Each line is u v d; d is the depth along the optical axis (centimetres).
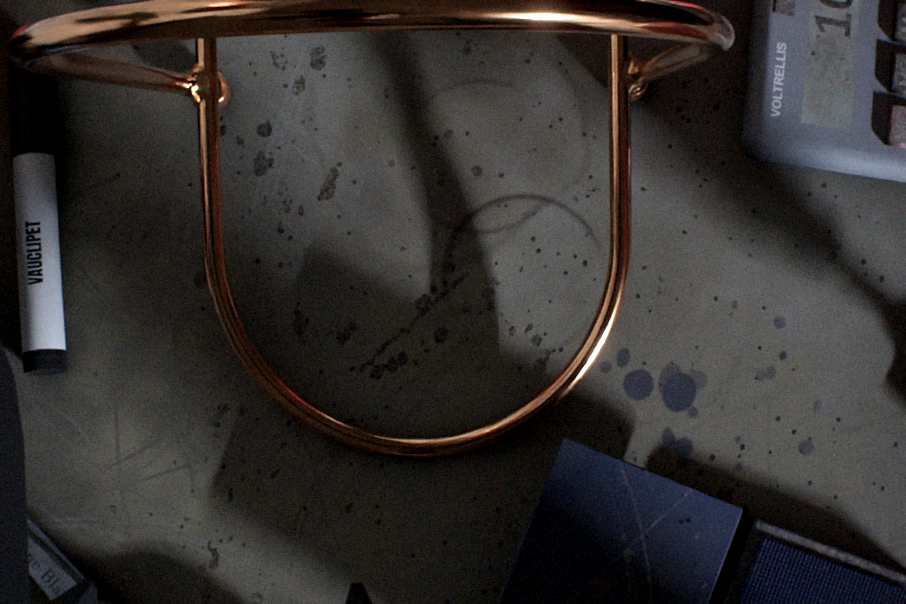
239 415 49.3
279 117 51.2
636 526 45.9
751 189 50.1
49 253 49.2
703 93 50.8
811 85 48.8
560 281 49.7
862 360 48.8
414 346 49.5
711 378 48.9
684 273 49.6
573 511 45.6
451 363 49.3
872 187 50.0
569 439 45.9
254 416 49.2
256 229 50.5
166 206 50.8
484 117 51.0
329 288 50.0
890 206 49.8
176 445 49.1
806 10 49.3
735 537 47.8
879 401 48.5
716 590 47.5
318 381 49.4
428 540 48.2
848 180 50.0
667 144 50.5
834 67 48.9
